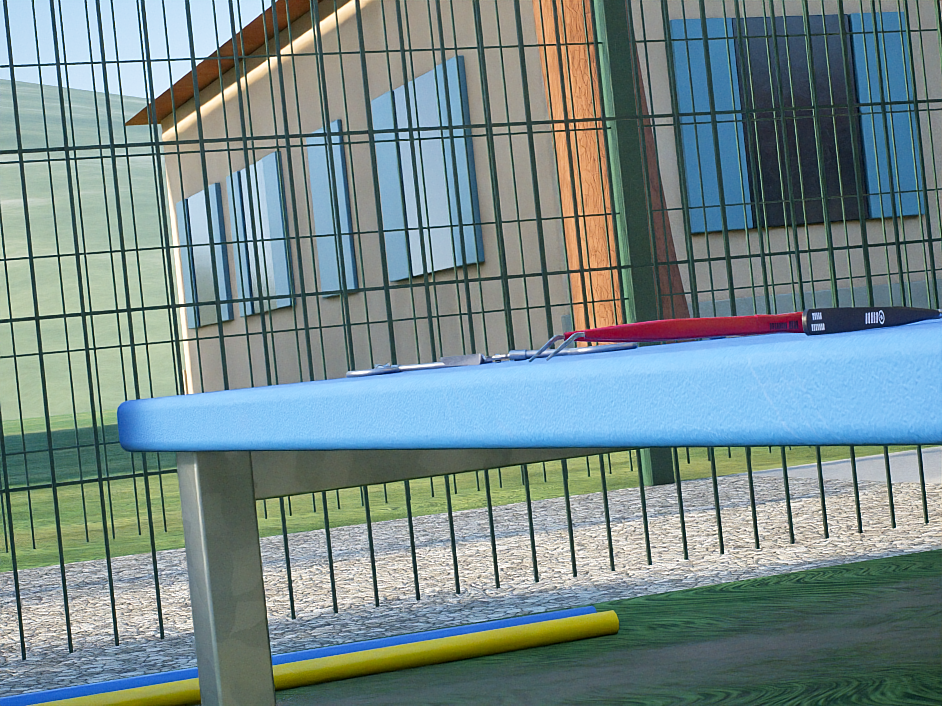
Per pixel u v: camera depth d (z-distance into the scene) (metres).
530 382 0.761
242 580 1.243
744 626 2.172
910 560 2.601
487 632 2.155
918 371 0.553
